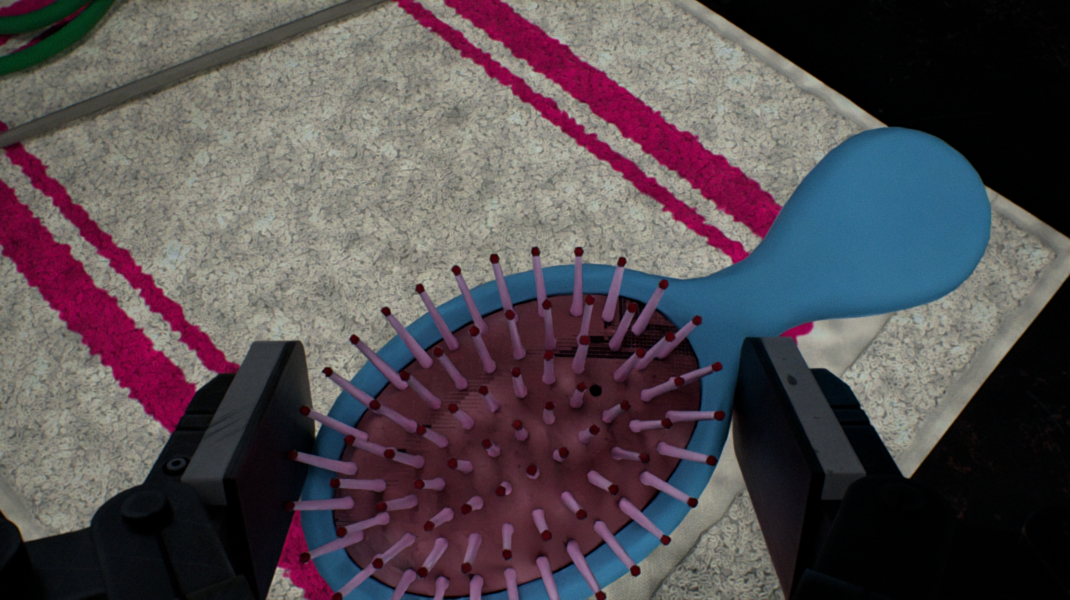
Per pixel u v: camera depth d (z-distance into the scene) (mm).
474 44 351
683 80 342
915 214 149
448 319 148
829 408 120
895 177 150
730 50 348
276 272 310
